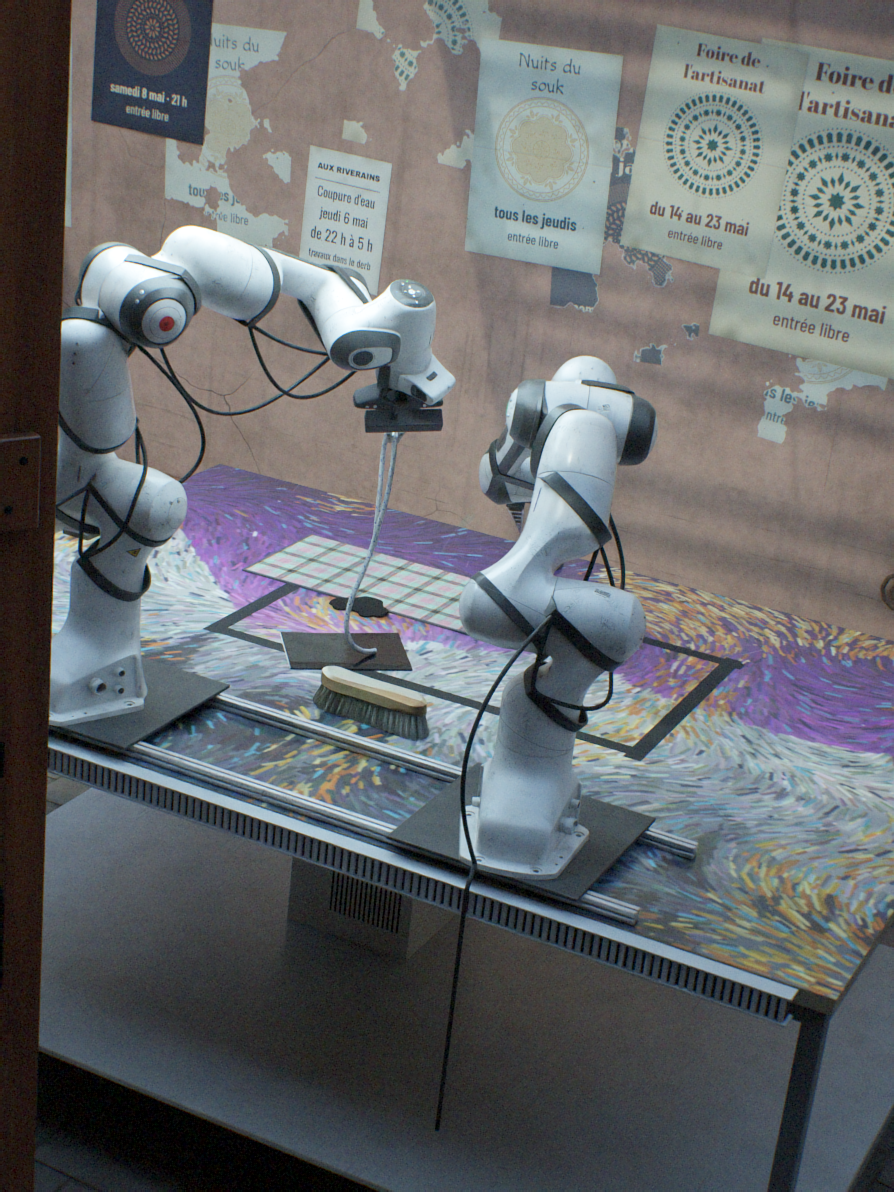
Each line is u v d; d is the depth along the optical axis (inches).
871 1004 148.87
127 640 124.66
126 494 119.60
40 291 78.09
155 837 161.64
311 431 186.86
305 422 186.89
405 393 129.88
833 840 120.38
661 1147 130.55
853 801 125.46
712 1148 130.97
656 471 171.06
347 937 150.09
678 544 172.04
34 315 78.32
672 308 166.11
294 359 185.48
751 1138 132.36
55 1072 146.80
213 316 188.45
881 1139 148.83
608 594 109.41
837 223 157.40
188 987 142.34
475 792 119.40
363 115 174.77
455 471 180.62
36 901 88.71
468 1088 134.46
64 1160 137.58
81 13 185.82
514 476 129.98
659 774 126.35
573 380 118.70
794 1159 108.55
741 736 132.75
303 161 178.98
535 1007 144.22
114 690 124.66
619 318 168.65
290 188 180.43
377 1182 124.55
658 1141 131.10
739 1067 139.74
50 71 75.05
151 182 187.48
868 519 163.19
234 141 181.82
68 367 115.44
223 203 184.29
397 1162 126.54
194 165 184.62
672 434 169.37
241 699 128.74
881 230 155.89
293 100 177.69
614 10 161.17
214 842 161.81
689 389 167.45
